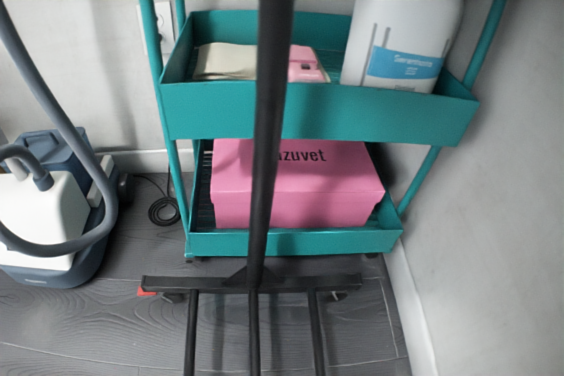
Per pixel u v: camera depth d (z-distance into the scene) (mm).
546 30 203
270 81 234
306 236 536
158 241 724
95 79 649
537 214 254
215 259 690
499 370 282
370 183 542
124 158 837
